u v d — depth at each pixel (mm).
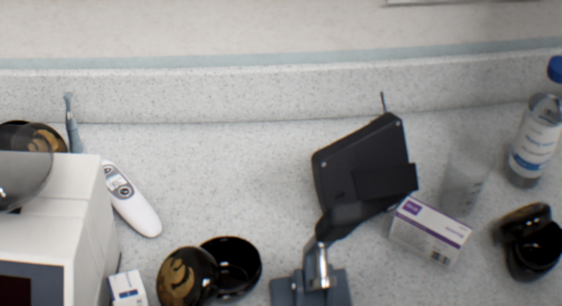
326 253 543
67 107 840
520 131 628
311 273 572
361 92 818
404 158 647
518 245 554
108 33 871
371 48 812
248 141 840
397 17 781
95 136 897
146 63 886
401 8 774
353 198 646
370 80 805
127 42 873
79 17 866
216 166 809
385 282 587
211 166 810
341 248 648
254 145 831
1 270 508
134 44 873
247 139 844
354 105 831
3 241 524
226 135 859
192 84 856
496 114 772
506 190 645
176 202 763
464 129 765
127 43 874
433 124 791
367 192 637
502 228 552
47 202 562
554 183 621
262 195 749
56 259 501
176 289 593
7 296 501
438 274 572
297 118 857
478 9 750
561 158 654
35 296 497
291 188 749
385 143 640
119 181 771
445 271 572
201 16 833
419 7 768
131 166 833
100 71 880
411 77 792
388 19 785
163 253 694
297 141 822
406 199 623
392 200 655
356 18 794
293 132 840
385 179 622
